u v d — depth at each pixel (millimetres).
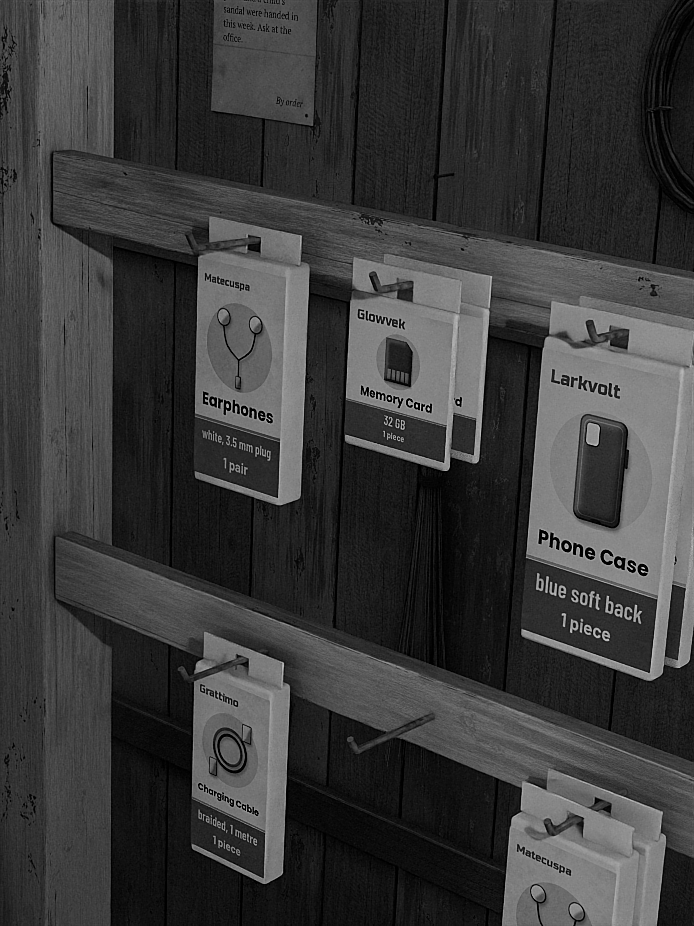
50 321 1344
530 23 2579
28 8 1277
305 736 3159
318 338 2948
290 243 1146
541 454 1016
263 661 1240
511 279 1076
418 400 1069
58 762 1457
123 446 3295
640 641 1001
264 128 2934
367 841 3087
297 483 1194
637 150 2515
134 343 3221
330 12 2794
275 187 2938
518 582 2802
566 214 2609
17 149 1315
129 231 1268
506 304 1082
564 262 1050
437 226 1107
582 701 2773
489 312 1065
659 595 988
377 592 2984
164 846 3460
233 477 1205
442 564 2888
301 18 2830
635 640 1003
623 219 2552
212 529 3195
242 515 3142
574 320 992
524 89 2608
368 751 3073
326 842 3182
